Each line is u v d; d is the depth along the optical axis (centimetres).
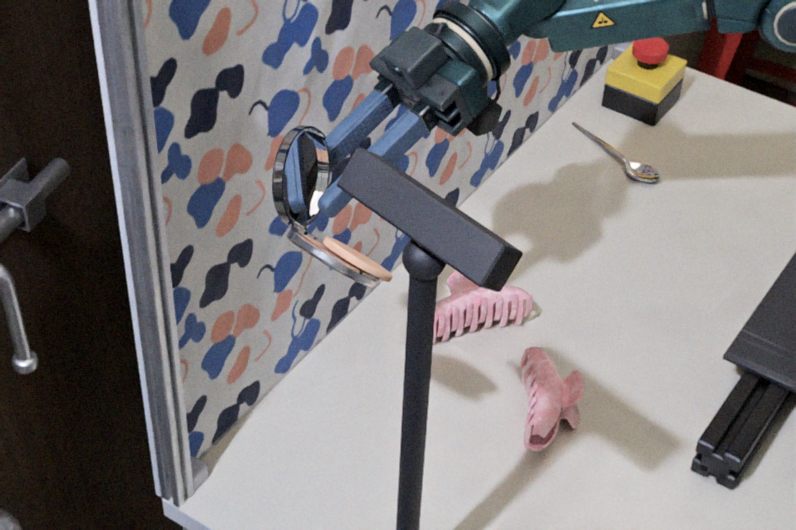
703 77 162.7
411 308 86.3
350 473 116.8
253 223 108.7
